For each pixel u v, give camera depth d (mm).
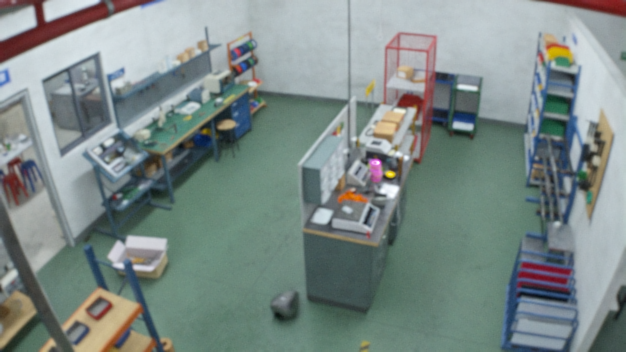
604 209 3551
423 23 7559
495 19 7074
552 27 6765
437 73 7817
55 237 5470
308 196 3984
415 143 7143
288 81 9027
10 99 4081
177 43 6698
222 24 7760
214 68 7798
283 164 6925
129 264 2697
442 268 4896
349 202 4226
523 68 7294
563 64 5267
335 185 4216
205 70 7514
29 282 1834
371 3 7701
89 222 5547
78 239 5376
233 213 5890
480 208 5811
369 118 8246
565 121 5986
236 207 6003
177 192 6345
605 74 3964
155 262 5084
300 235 5477
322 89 8858
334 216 4051
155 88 6389
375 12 7758
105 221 5776
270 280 4835
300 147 7371
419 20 7558
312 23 8259
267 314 4422
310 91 8969
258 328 4267
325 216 4249
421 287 4668
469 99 7926
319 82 8807
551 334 3652
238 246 5326
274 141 7578
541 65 6106
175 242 5400
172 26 6496
